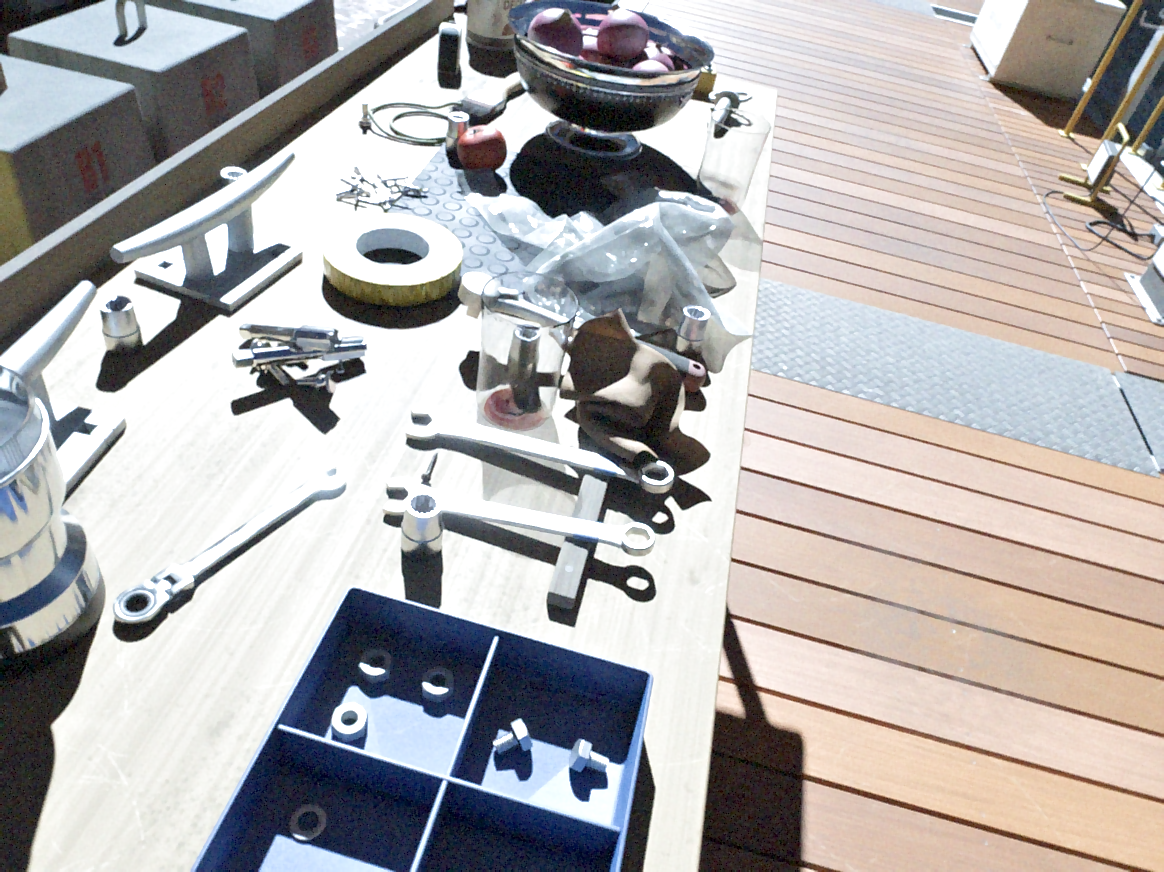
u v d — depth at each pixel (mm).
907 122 4099
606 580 613
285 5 2714
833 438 2091
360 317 806
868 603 1699
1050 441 2226
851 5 5916
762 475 1955
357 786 468
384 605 523
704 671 567
